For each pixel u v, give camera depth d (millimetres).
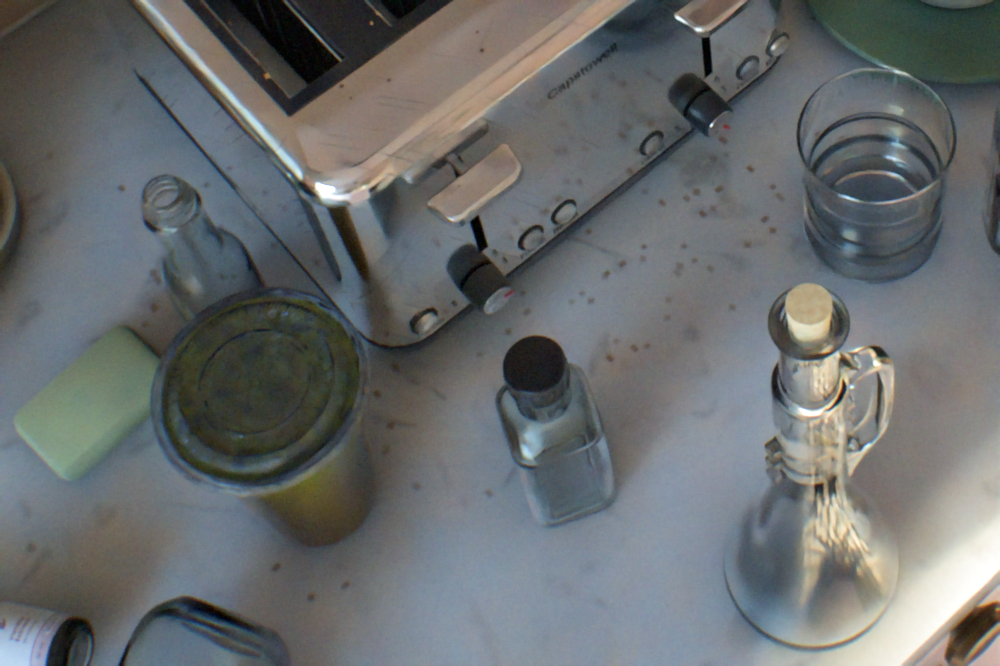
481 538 996
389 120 916
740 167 1111
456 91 924
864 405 1025
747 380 1037
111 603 988
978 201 1090
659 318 1060
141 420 1033
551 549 990
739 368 1041
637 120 1049
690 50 1040
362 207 914
